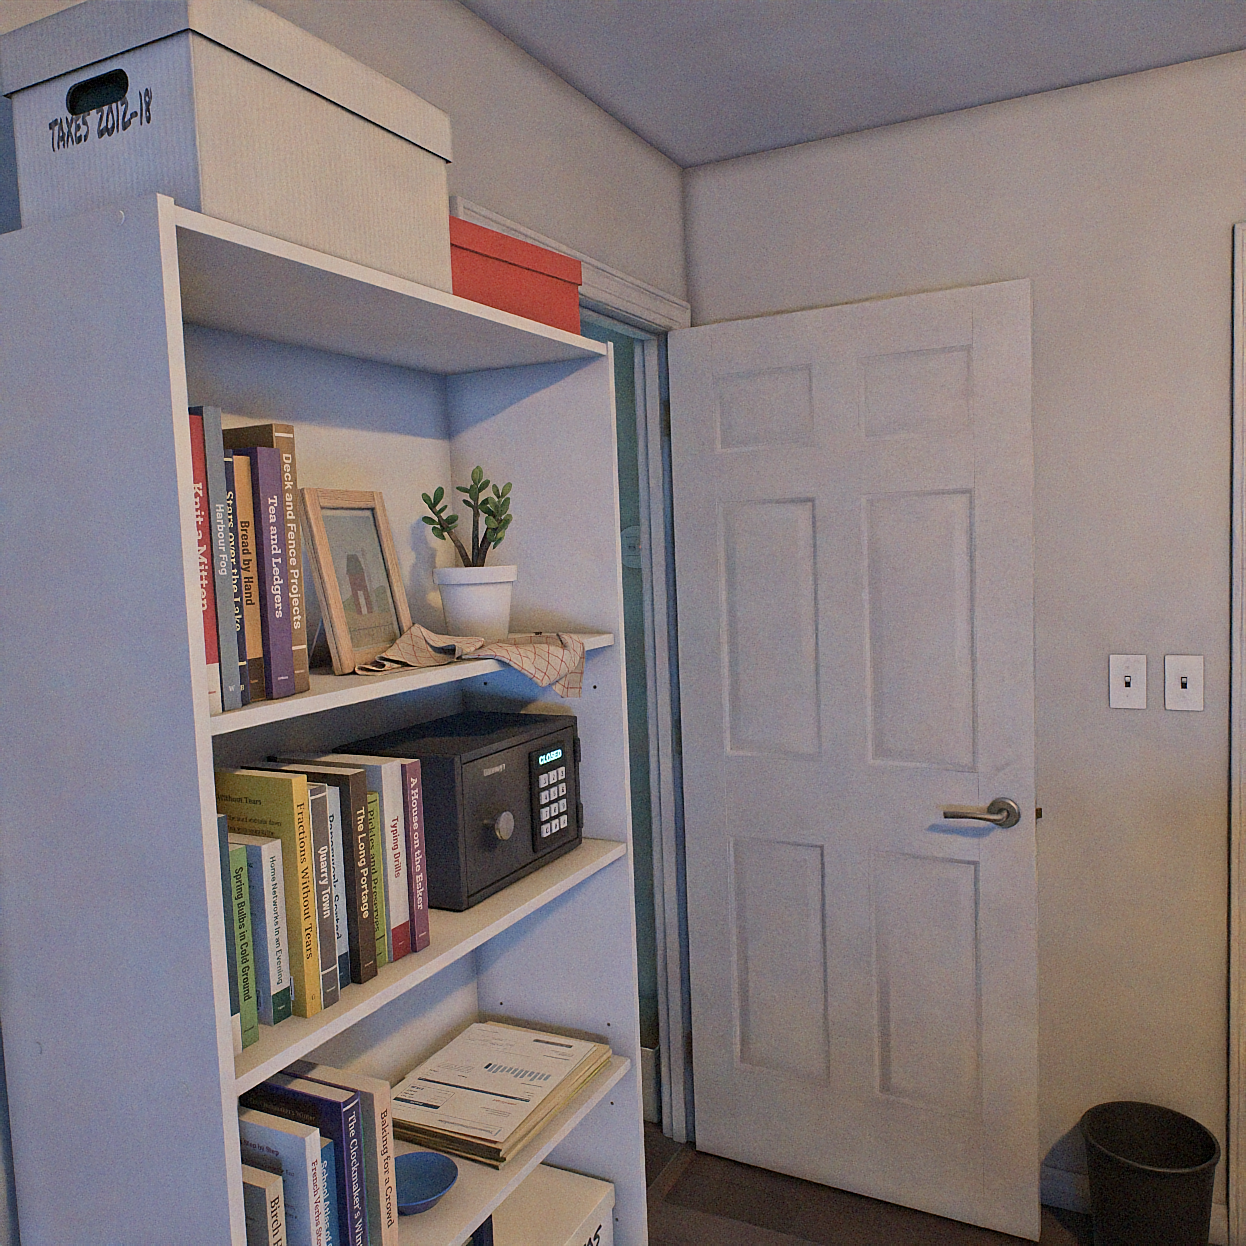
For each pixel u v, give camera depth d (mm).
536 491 1618
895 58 2017
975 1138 2290
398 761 1174
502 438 1637
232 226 917
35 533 949
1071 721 2284
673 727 2607
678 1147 2666
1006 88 2176
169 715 890
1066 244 2208
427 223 1168
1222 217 2079
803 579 2372
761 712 2447
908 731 2285
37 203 984
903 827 2307
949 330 2171
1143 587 2199
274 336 1319
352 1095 1100
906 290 2362
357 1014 1061
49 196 976
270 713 964
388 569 1297
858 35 1918
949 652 2229
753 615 2436
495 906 1338
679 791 2614
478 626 1446
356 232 1064
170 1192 944
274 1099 1130
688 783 2553
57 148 965
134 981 941
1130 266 2158
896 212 2357
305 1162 1042
